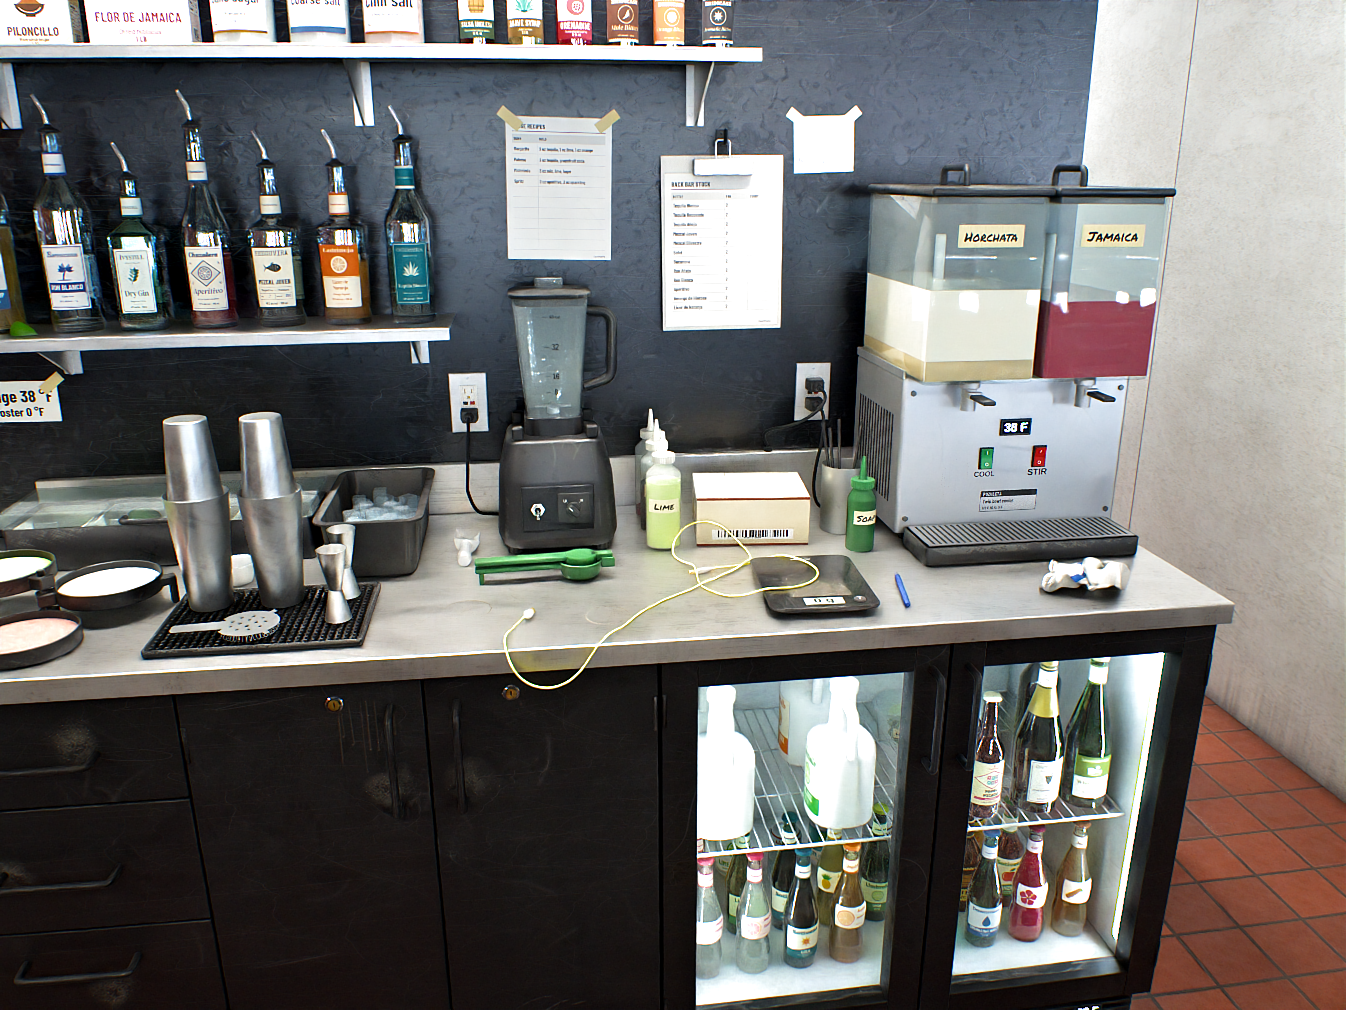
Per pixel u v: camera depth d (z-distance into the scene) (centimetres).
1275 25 276.2
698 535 184.5
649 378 202.5
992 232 164.1
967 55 192.6
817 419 209.5
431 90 181.3
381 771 150.7
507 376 198.4
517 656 145.6
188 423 146.2
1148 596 162.9
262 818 150.2
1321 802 265.4
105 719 142.3
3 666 138.4
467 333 194.9
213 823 149.4
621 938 165.7
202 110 177.0
